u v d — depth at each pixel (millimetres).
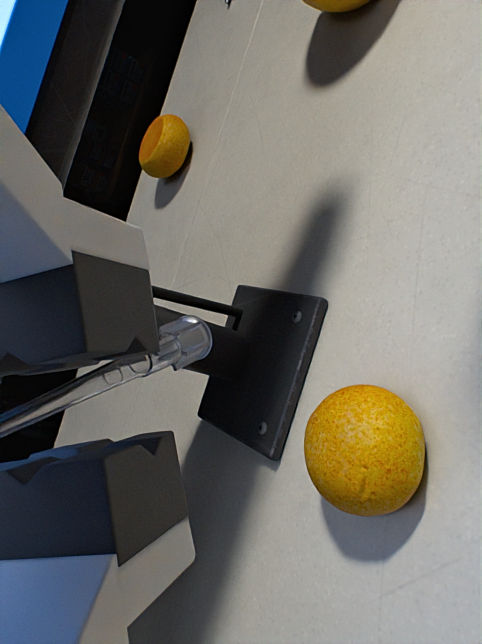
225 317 393
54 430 2603
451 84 281
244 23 497
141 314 57
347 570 253
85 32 195
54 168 197
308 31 406
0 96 182
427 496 231
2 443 3461
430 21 306
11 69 183
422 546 227
